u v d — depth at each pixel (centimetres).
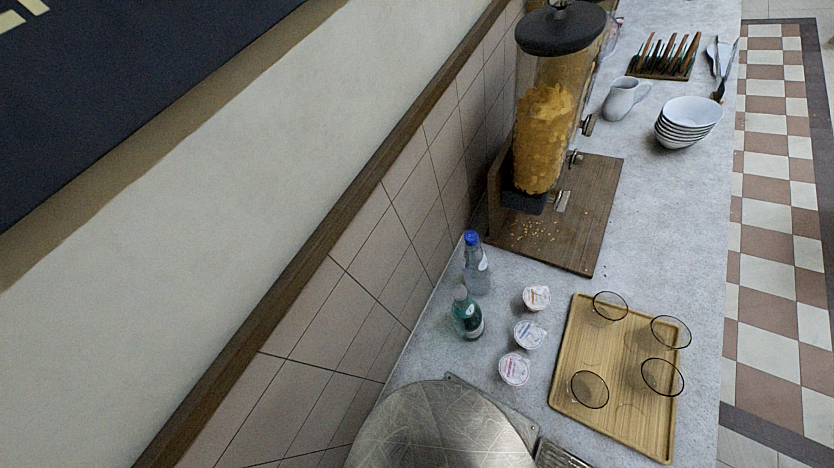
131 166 21.4
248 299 33.7
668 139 89.2
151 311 25.4
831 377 118.4
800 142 176.6
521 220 91.5
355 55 36.4
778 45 223.9
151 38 18.6
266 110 28.8
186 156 24.2
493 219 80.0
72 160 17.3
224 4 21.4
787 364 123.8
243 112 27.0
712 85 105.0
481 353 75.0
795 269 141.8
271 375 38.8
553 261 81.7
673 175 89.2
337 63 34.4
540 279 81.8
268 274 35.0
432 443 27.7
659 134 91.0
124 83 18.2
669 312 69.7
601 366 66.7
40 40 15.1
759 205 162.3
